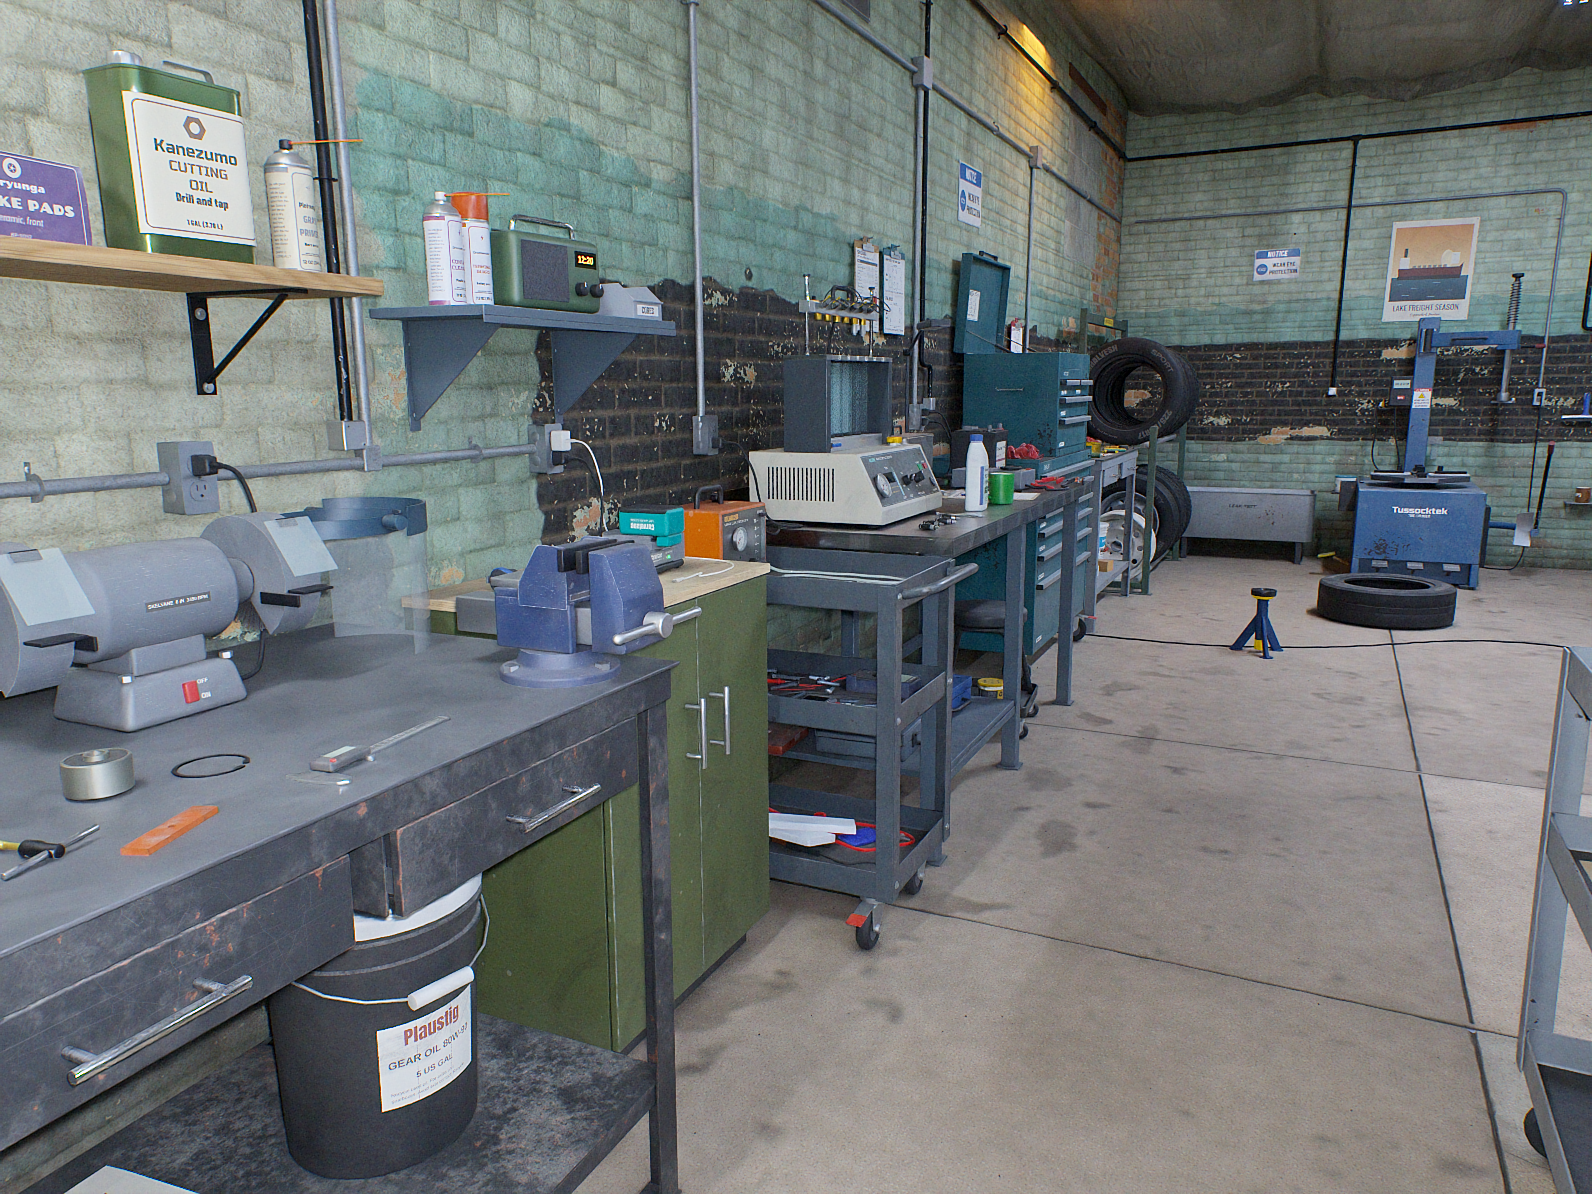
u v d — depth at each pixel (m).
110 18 1.574
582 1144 1.609
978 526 3.058
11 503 1.501
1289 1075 2.128
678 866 2.199
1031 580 4.660
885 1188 1.831
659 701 1.644
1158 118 8.307
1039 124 6.135
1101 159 7.685
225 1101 1.719
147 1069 1.741
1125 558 6.817
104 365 1.598
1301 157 7.961
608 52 2.598
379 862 1.203
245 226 1.591
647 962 1.768
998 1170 1.872
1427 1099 2.063
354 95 1.952
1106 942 2.621
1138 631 5.874
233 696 1.457
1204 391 8.484
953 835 3.238
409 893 1.214
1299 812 3.408
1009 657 3.733
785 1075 2.125
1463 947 2.607
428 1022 1.542
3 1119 0.855
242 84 1.760
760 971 2.497
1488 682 4.861
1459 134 7.556
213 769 1.212
